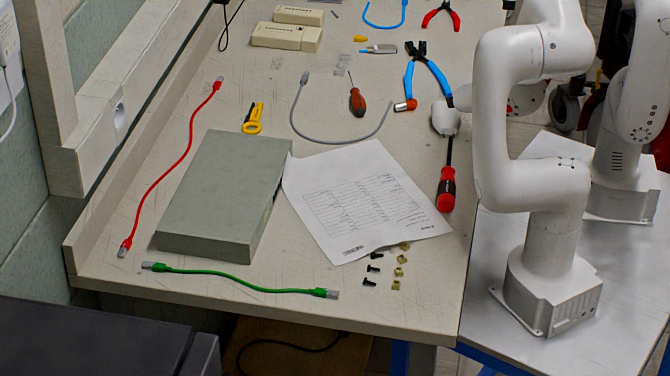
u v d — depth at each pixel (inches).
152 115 70.87
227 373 28.92
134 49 63.58
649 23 60.25
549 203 59.61
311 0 88.89
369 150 71.86
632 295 67.11
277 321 97.53
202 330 95.51
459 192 68.36
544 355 62.88
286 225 65.46
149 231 64.81
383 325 58.84
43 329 28.00
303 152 71.62
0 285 53.69
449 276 61.97
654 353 104.96
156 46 65.66
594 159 72.38
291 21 85.48
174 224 62.81
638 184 71.59
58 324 28.15
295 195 67.82
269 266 62.43
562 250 62.15
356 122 74.59
